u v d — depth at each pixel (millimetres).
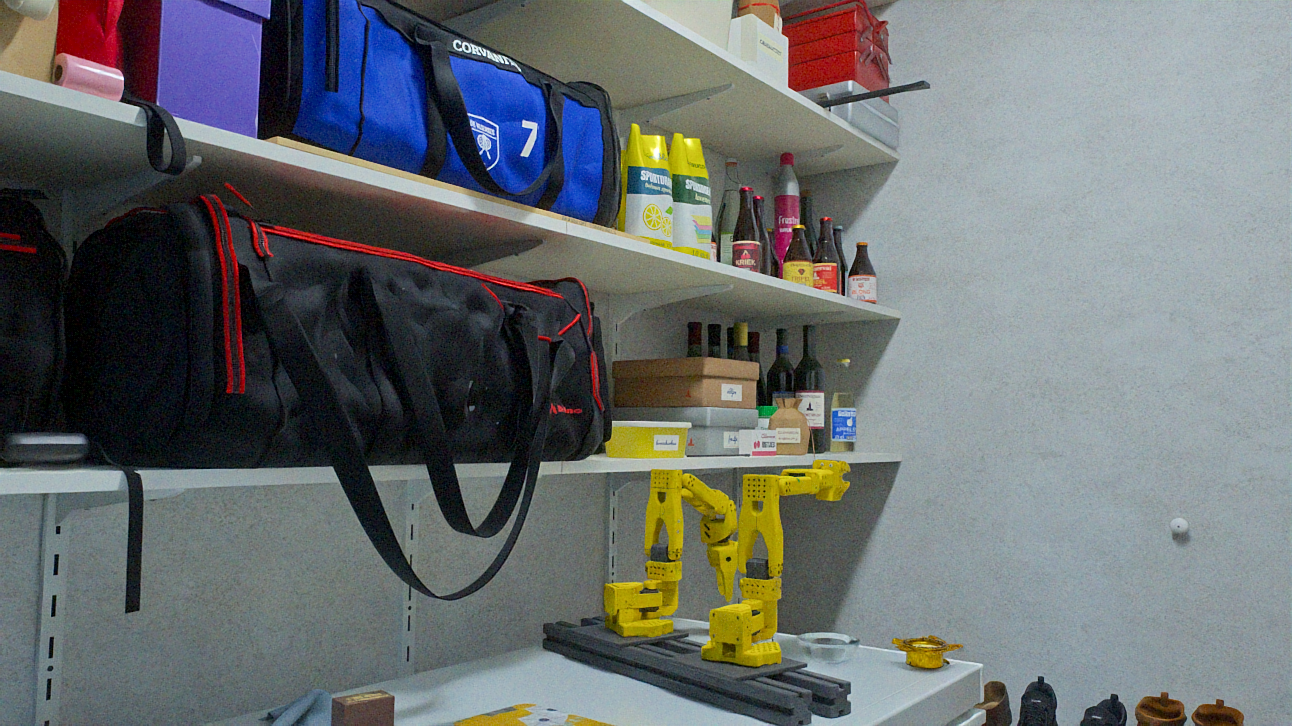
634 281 1918
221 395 985
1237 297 2028
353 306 1155
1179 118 2116
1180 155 2110
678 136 1795
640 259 1674
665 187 1715
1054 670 2191
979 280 2353
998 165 2345
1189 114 2105
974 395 2341
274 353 1029
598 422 1462
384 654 1607
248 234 1054
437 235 1491
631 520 2139
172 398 983
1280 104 2005
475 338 1248
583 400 1420
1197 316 2069
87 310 1044
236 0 1064
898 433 2449
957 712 1444
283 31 1152
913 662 1496
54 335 992
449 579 1723
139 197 1152
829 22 2352
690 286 1974
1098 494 2162
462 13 1650
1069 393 2213
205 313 991
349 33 1177
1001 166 2340
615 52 1810
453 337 1222
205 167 1118
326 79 1150
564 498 1969
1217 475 2027
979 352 2341
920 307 2437
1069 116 2254
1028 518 2247
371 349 1144
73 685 1229
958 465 2353
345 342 1139
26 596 1191
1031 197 2293
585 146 1544
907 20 2510
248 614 1420
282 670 1460
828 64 2345
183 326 993
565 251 1609
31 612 1195
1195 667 2028
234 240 1040
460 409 1228
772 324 2444
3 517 1174
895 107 2514
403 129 1240
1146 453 2110
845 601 2503
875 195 2531
